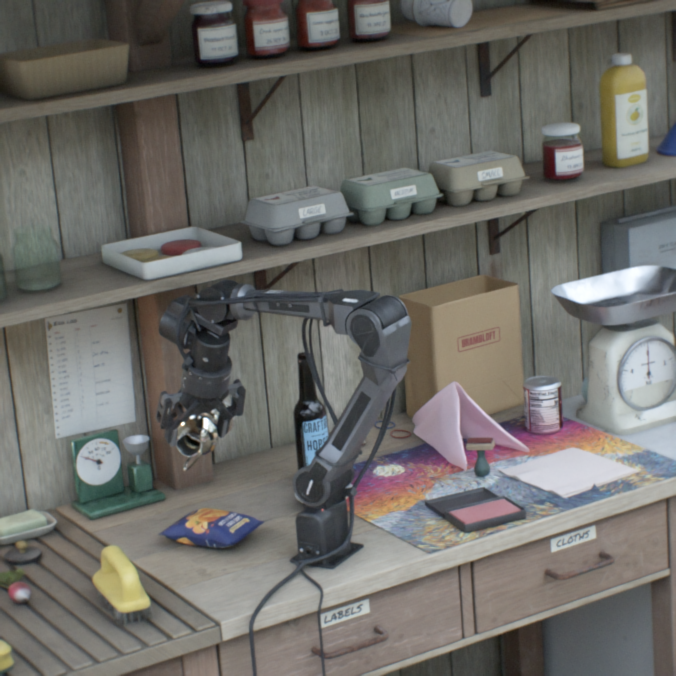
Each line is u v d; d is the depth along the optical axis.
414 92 3.510
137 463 3.298
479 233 3.650
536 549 3.112
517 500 3.166
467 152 3.596
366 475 3.331
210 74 3.036
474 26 3.327
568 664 3.739
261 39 3.127
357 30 3.229
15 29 3.091
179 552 3.068
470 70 3.562
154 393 3.322
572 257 3.777
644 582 3.254
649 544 3.239
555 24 3.354
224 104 3.313
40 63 2.900
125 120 3.186
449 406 3.388
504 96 3.614
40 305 2.942
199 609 2.862
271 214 3.161
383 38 3.274
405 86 3.496
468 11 3.327
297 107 3.388
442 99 3.543
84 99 2.927
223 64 3.127
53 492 3.296
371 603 2.962
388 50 3.189
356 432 2.901
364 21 3.220
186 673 2.813
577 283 3.594
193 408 3.070
